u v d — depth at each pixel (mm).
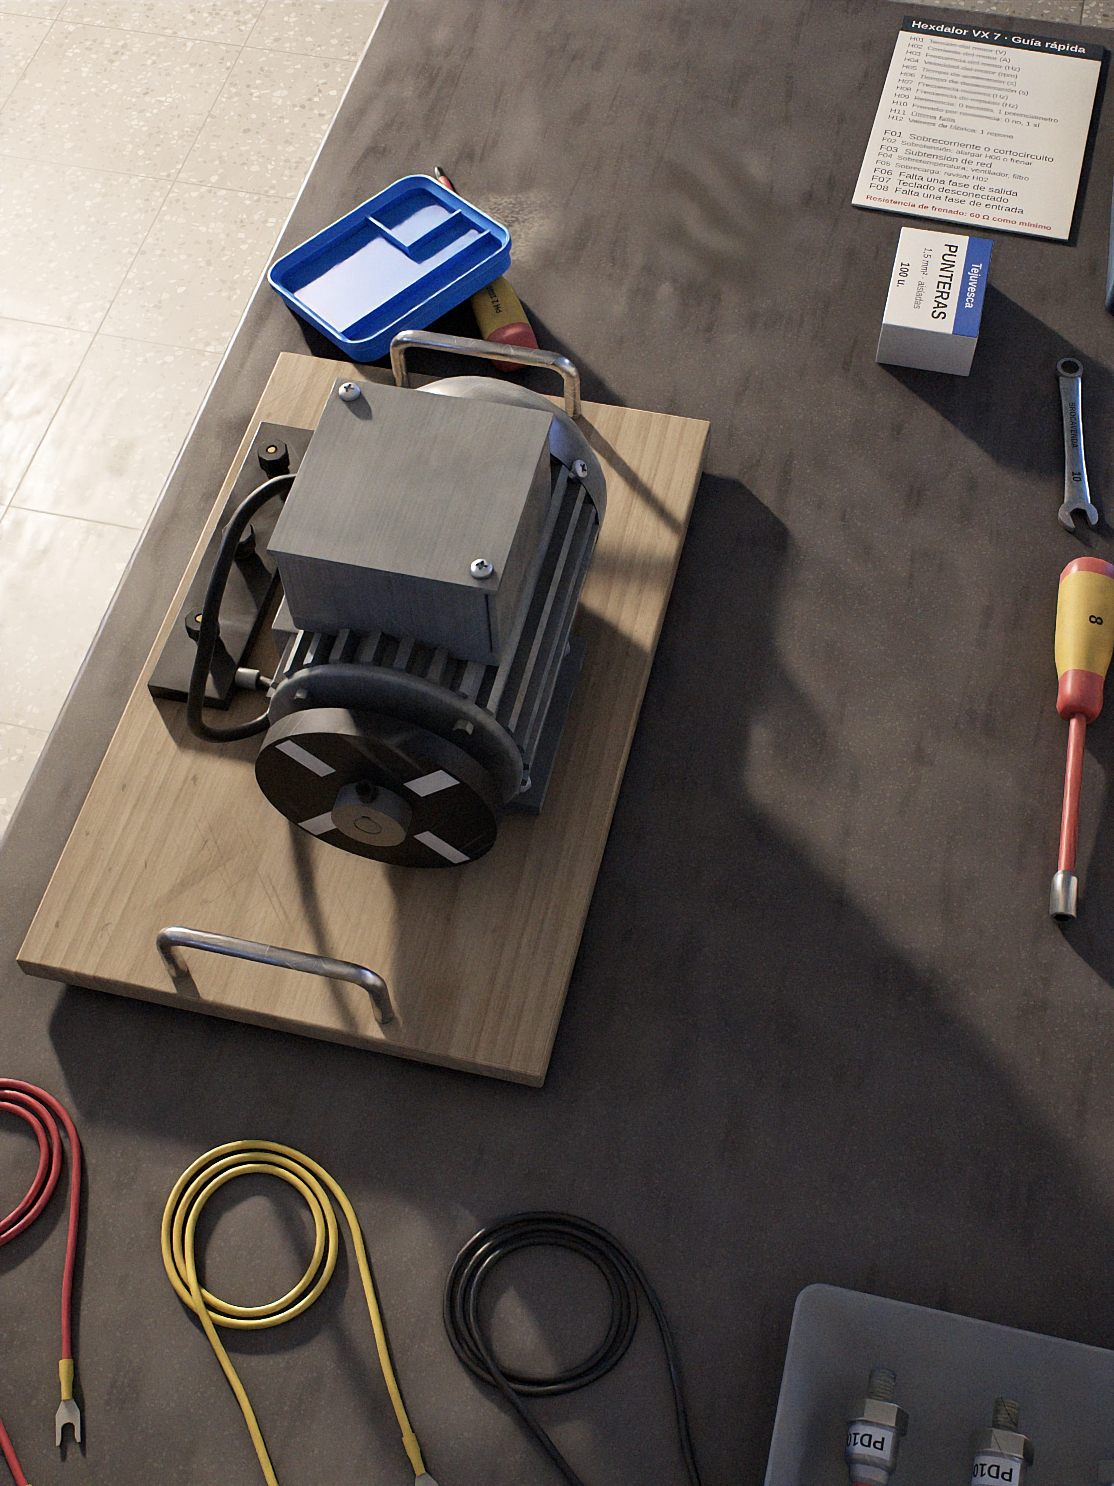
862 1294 827
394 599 837
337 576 832
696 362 1174
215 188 2522
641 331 1189
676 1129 902
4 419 2304
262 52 2675
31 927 940
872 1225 874
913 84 1308
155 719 1007
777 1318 852
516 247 1233
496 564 816
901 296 1152
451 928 934
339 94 2621
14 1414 837
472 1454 823
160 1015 941
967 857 978
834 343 1179
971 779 1004
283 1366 846
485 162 1279
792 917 962
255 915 941
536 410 864
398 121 1304
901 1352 834
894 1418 800
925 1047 921
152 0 2745
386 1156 898
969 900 964
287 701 889
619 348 1182
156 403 2312
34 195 2523
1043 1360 820
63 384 2334
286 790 902
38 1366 848
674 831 991
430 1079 919
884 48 1334
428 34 1355
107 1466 824
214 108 2611
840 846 984
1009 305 1194
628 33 1350
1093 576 1037
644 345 1183
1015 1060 916
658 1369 841
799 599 1072
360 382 877
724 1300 857
